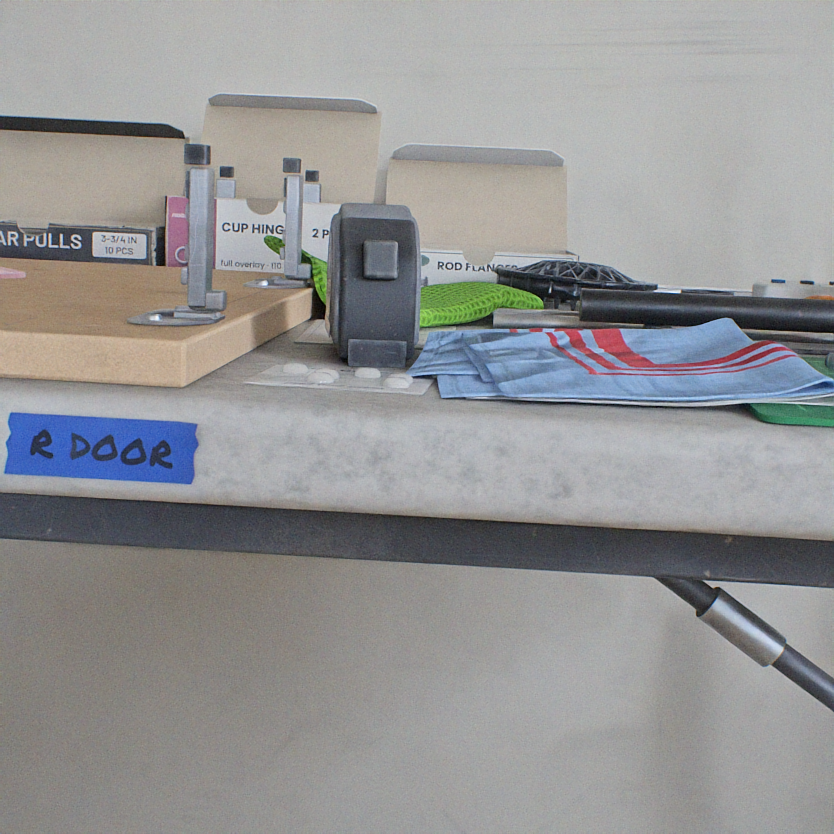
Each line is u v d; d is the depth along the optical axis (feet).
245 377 1.962
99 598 4.466
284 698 4.484
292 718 4.493
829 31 4.064
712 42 4.087
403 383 1.910
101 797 4.574
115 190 3.872
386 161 4.195
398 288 2.128
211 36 4.167
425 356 2.220
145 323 1.986
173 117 4.211
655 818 4.476
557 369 1.983
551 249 3.741
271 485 1.742
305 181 3.810
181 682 4.495
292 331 2.596
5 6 4.188
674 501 1.715
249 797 4.544
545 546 1.929
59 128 3.917
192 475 1.742
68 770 4.565
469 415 1.741
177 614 4.460
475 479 1.725
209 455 1.740
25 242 3.572
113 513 1.957
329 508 1.759
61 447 1.748
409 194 3.809
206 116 3.883
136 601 4.461
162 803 4.565
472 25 4.118
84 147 3.922
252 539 1.951
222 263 3.556
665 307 2.616
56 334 1.838
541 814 4.496
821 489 1.703
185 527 1.954
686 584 2.979
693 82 4.108
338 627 4.436
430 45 4.134
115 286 2.653
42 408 1.748
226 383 1.896
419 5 4.118
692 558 1.919
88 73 4.205
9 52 4.209
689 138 4.134
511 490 1.725
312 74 4.167
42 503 1.960
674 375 1.973
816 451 1.701
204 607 4.451
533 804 4.492
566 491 1.721
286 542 1.949
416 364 2.135
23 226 3.845
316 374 1.924
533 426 1.725
